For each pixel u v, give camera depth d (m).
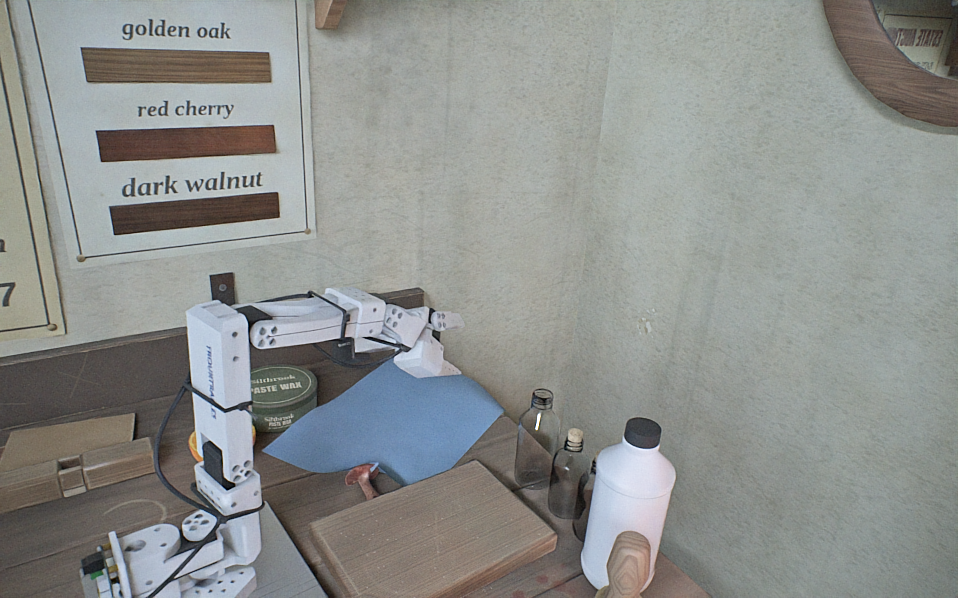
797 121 0.832
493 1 0.940
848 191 0.792
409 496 0.665
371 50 0.871
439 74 0.936
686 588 0.621
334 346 0.704
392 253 1.002
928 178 0.716
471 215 1.056
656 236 1.068
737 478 1.005
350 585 0.556
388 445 0.800
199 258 0.849
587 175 1.159
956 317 0.715
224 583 0.559
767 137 0.872
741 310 0.951
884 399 0.795
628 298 1.147
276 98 0.824
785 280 0.883
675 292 1.053
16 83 0.680
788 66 0.831
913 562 0.798
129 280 0.812
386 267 1.006
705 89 0.942
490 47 0.964
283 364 0.946
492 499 0.668
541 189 1.114
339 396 0.896
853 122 0.774
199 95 0.775
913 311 0.751
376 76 0.887
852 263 0.802
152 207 0.787
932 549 0.777
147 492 0.696
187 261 0.842
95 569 0.502
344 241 0.952
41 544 0.622
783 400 0.915
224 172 0.822
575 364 1.304
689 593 0.616
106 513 0.664
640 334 1.135
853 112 0.772
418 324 0.641
